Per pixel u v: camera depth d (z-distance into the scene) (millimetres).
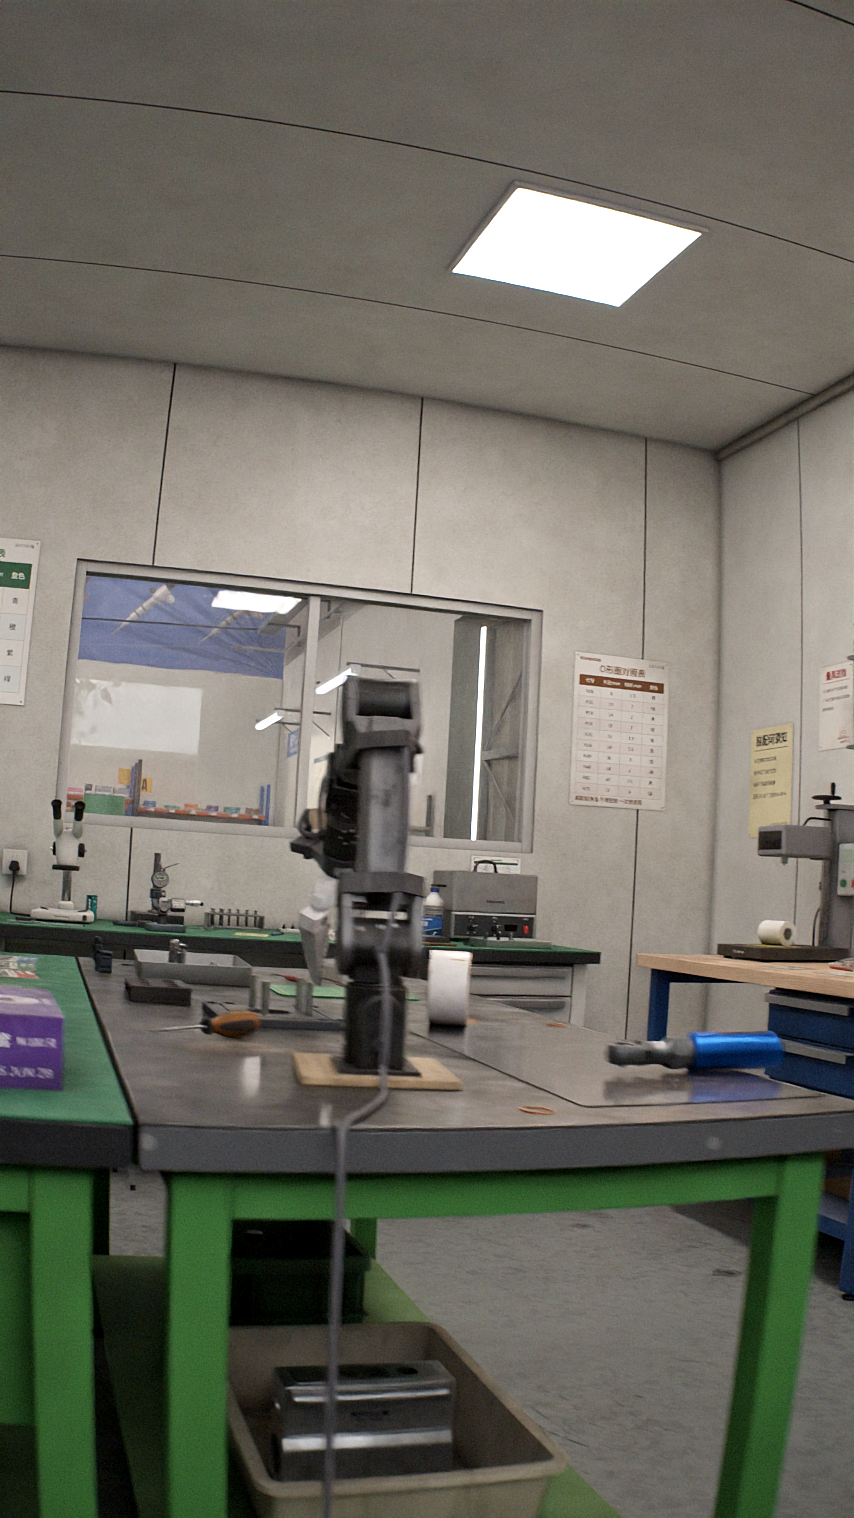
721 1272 3153
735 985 4835
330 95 2803
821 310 3784
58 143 3008
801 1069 3206
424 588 4820
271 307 4091
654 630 5091
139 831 4448
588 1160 1061
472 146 3021
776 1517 1723
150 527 4534
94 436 4495
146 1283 2306
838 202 3093
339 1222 958
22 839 4325
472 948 4013
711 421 4896
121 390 4535
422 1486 1267
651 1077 1334
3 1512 1303
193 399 4612
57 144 3013
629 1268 3201
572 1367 2455
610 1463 1966
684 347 4208
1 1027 1038
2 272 3792
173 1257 982
